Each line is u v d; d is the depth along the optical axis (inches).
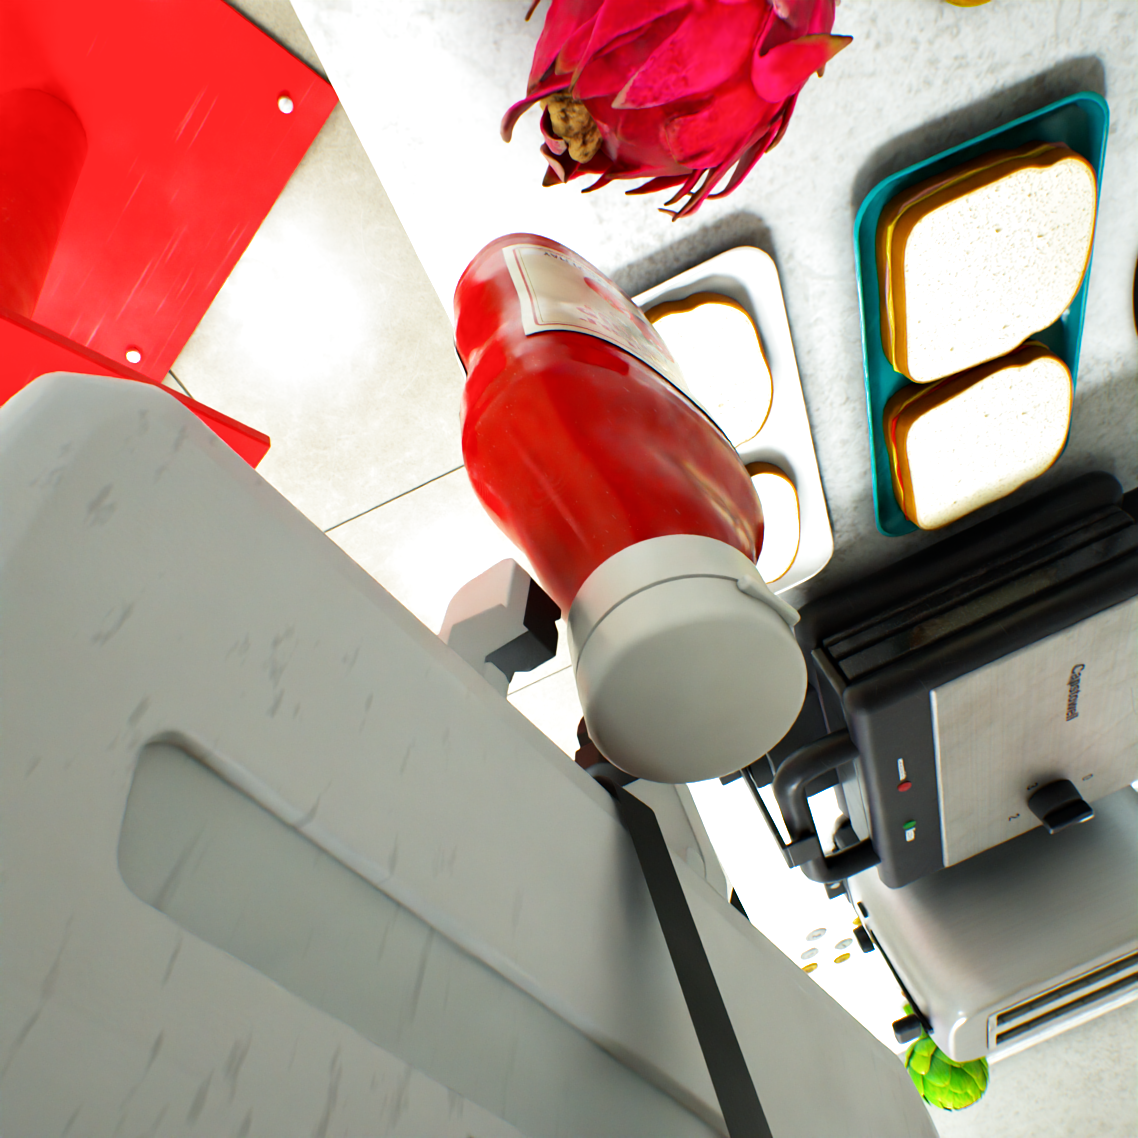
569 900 4.57
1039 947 28.83
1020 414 20.44
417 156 14.38
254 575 3.89
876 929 32.30
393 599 4.66
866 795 24.66
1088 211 17.34
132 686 3.15
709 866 6.66
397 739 4.11
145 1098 2.53
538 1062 3.98
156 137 42.83
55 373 3.67
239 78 42.23
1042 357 19.51
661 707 5.99
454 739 4.45
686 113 11.82
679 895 5.17
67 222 44.11
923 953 30.05
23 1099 2.32
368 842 3.68
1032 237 17.33
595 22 11.16
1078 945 28.56
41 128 37.35
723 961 5.51
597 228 16.01
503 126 12.56
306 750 3.65
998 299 18.07
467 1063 3.66
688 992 4.44
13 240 29.88
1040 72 16.45
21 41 39.09
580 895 4.66
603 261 16.45
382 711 4.12
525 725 5.06
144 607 3.35
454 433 58.76
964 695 21.83
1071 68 16.58
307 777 3.58
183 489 3.79
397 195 14.69
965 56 15.86
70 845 2.71
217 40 41.04
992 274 17.63
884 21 15.07
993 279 17.71
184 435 3.96
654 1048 4.55
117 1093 2.48
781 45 11.19
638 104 11.60
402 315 52.54
